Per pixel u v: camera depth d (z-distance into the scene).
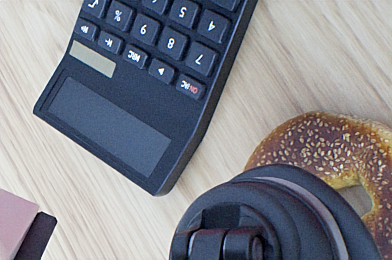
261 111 0.441
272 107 0.436
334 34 0.408
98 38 0.504
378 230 0.372
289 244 0.095
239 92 0.450
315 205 0.099
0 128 0.582
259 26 0.439
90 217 0.528
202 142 0.468
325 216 0.099
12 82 0.572
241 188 0.098
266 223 0.094
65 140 0.540
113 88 0.497
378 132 0.376
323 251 0.095
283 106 0.431
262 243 0.094
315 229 0.095
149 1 0.473
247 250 0.091
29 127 0.562
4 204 0.078
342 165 0.384
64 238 0.544
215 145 0.462
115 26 0.491
